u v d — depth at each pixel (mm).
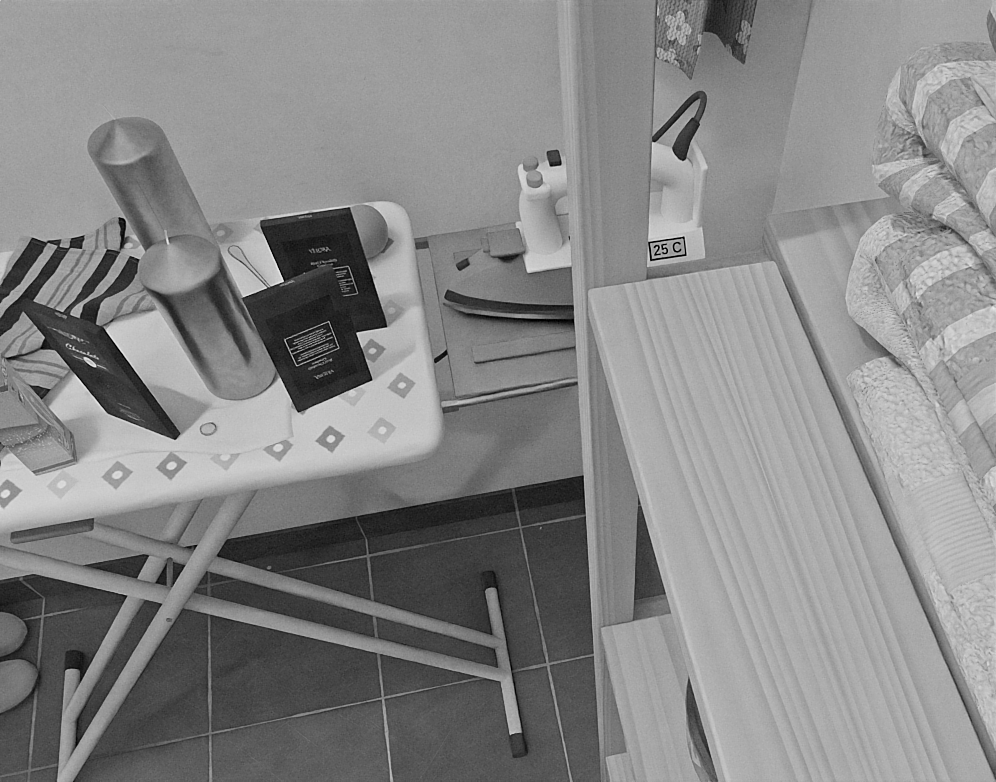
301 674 1664
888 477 367
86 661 1668
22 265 883
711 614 342
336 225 752
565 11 320
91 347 699
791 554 355
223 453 789
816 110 1096
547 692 1657
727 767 314
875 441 375
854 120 1002
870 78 947
